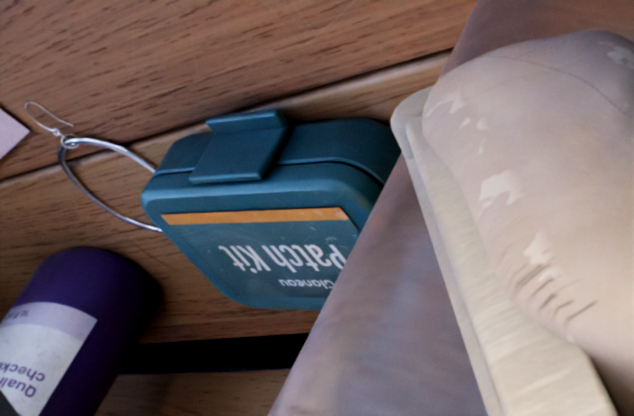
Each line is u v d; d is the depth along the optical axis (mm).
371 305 180
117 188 473
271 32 351
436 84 64
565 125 55
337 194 347
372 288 182
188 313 541
